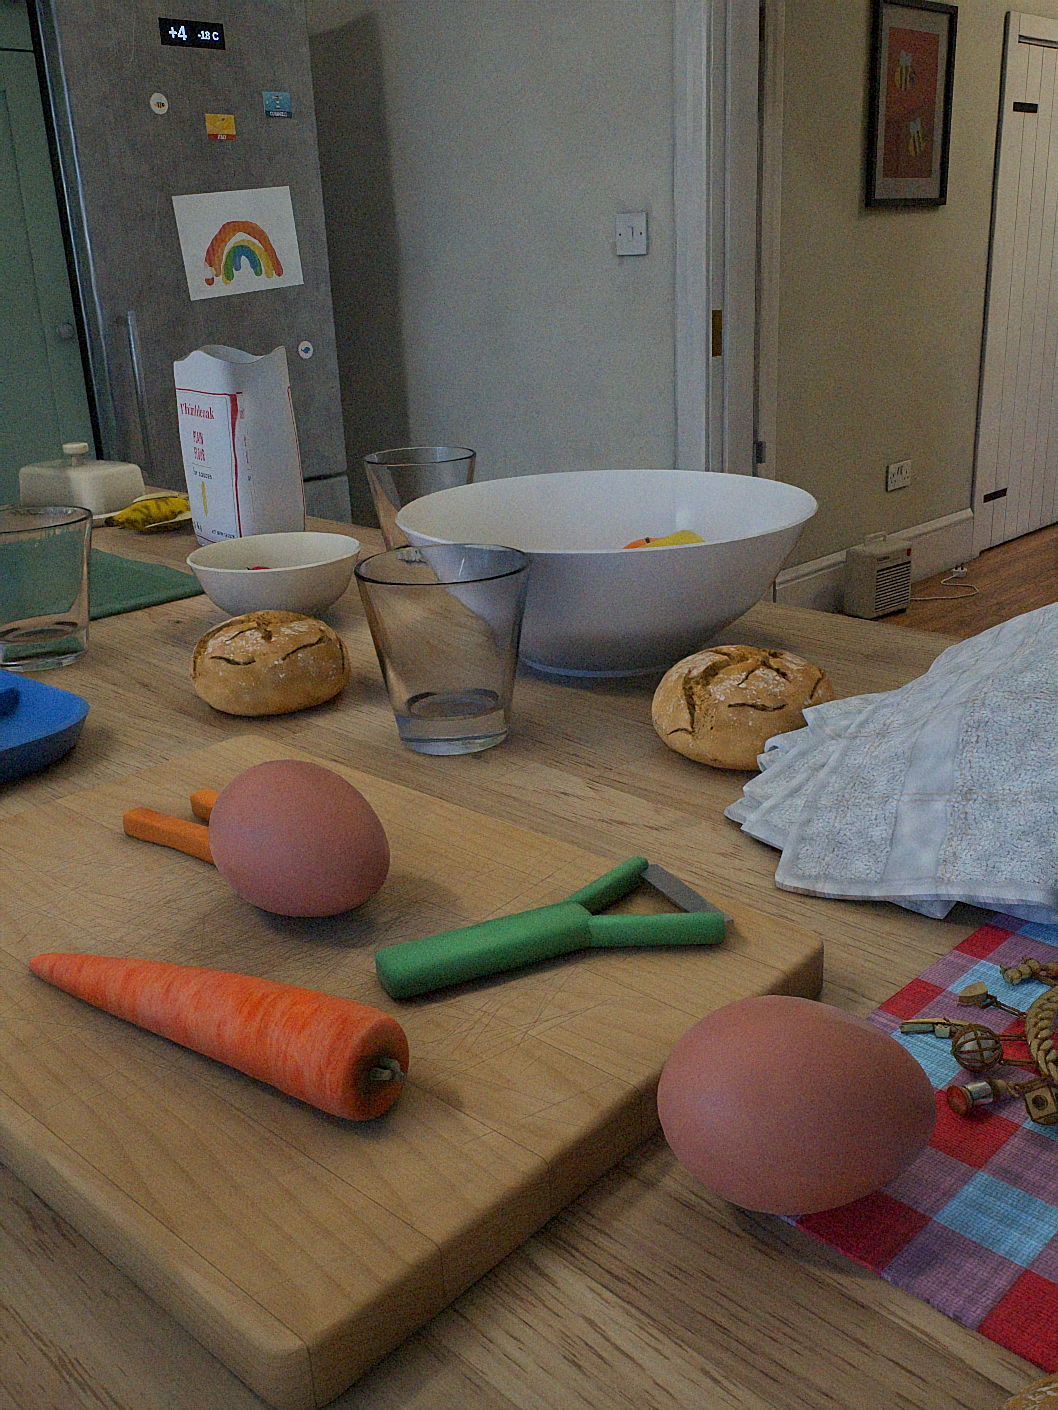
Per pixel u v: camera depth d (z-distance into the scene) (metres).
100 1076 0.405
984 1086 0.400
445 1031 0.420
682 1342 0.324
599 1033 0.415
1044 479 5.193
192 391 1.199
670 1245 0.356
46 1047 0.421
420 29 3.082
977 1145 0.387
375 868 0.472
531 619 0.777
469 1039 0.415
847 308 3.952
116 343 2.655
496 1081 0.394
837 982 0.478
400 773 0.690
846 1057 0.343
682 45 2.554
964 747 0.546
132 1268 0.346
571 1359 0.321
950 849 0.522
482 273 3.149
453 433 3.381
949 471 4.620
